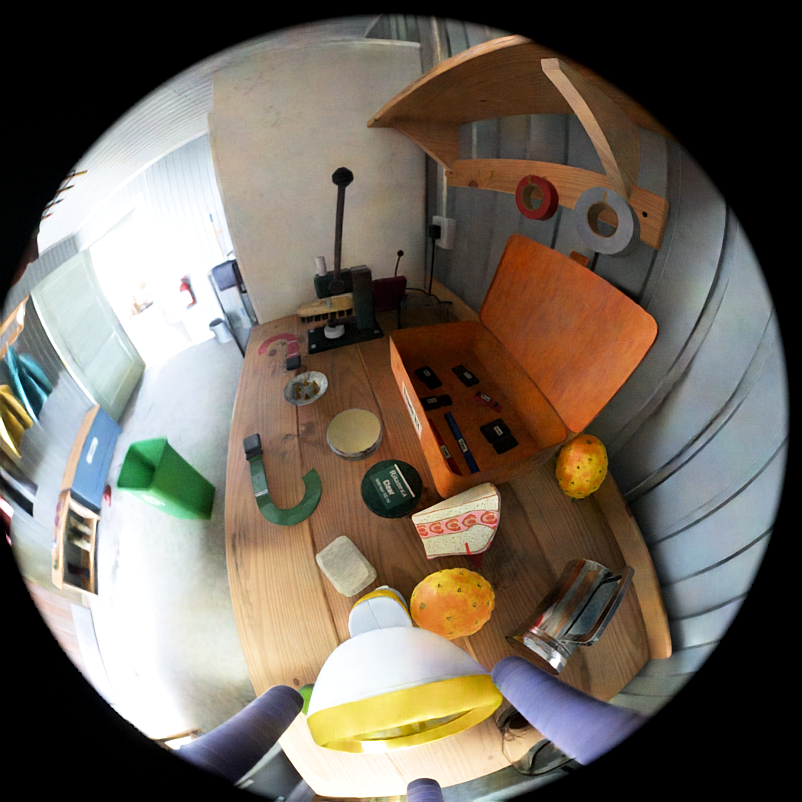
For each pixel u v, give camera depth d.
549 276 0.277
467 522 0.243
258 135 0.259
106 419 1.287
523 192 0.229
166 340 2.595
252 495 0.332
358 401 0.441
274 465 0.365
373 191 0.489
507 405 0.416
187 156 0.751
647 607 0.138
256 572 0.259
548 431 0.323
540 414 0.336
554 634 0.137
